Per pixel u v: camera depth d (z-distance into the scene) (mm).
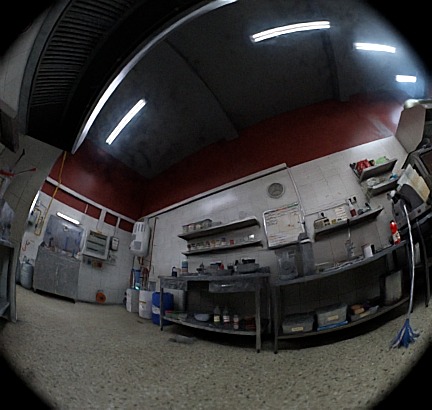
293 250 1372
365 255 825
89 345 610
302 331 847
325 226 1409
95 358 472
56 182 2068
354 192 1410
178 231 2977
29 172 686
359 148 1486
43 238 1603
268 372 556
